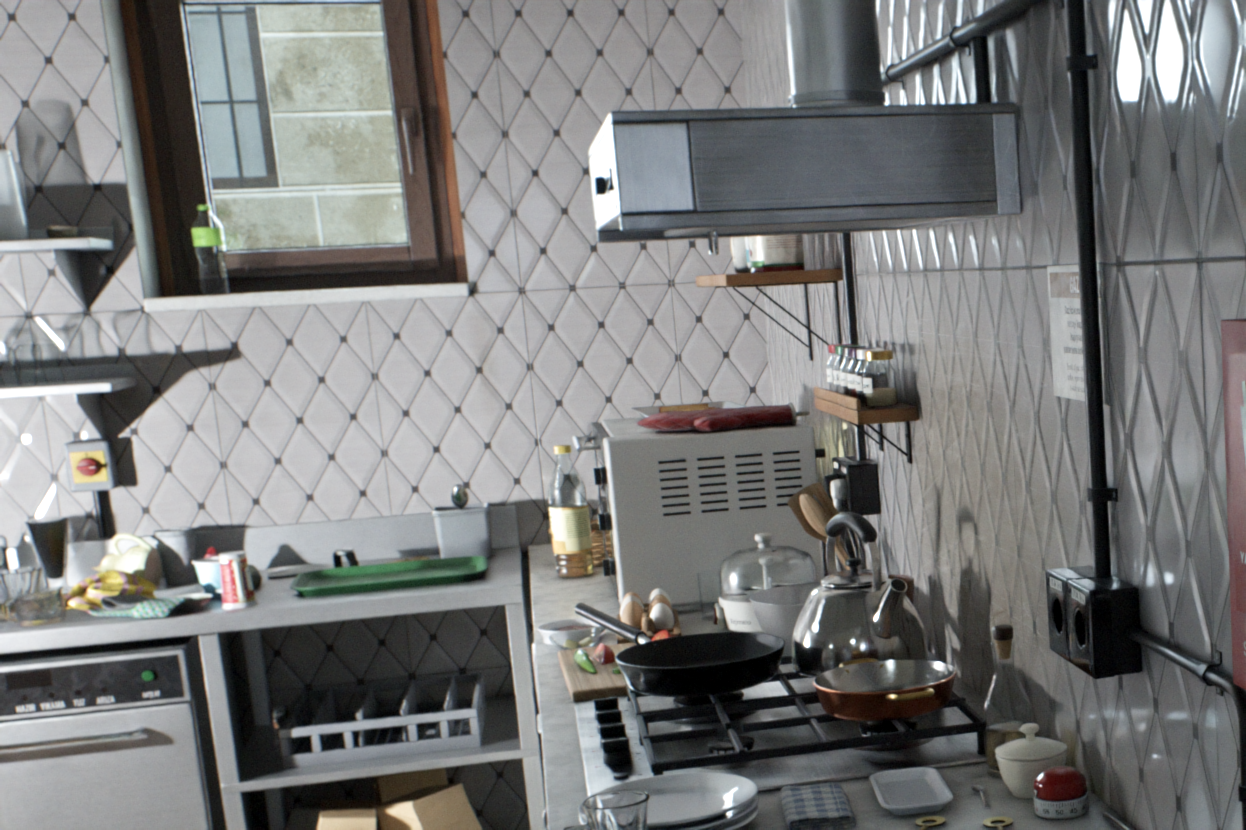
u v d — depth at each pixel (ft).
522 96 14.049
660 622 10.398
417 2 14.388
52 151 13.158
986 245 7.776
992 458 8.062
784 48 12.449
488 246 14.157
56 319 13.346
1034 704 7.804
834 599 8.518
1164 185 5.621
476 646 14.637
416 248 14.622
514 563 13.687
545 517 14.630
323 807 13.024
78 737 11.938
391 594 12.548
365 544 14.203
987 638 8.511
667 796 6.941
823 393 10.308
